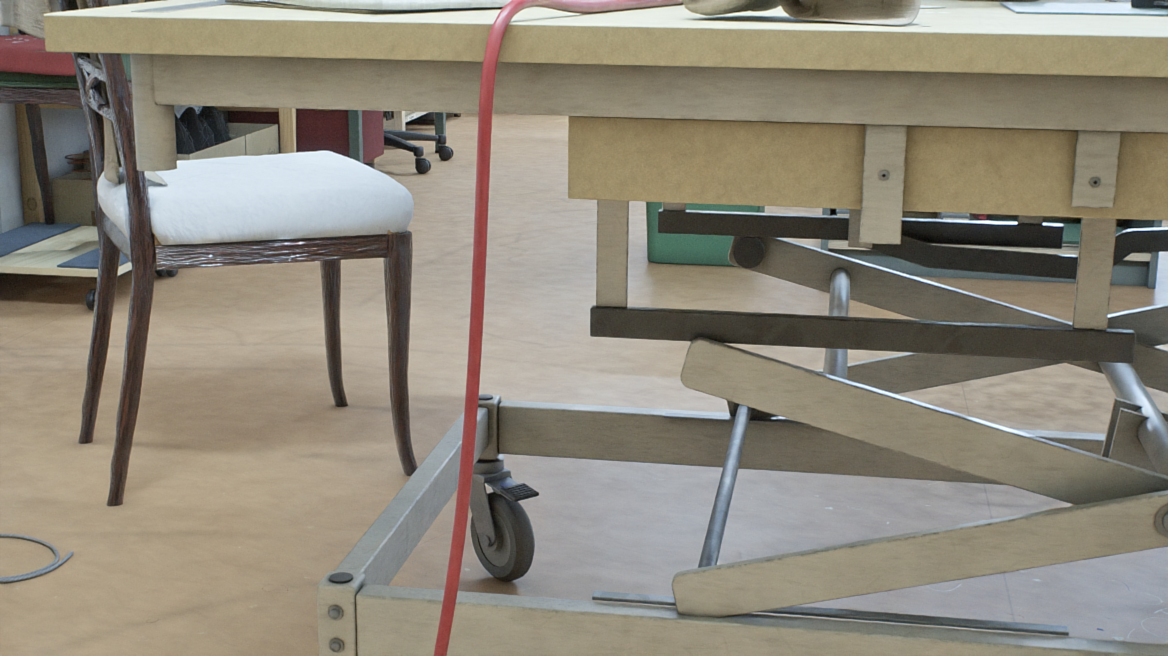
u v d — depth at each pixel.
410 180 5.667
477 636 1.574
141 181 2.413
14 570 2.261
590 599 2.182
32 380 3.187
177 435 2.857
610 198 1.323
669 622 1.537
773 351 3.451
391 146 5.906
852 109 1.255
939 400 3.107
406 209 2.547
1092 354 1.472
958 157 1.270
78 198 4.234
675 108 1.278
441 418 2.967
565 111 1.293
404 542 1.799
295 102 1.328
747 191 1.304
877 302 2.057
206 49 1.288
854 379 2.123
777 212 5.105
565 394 3.124
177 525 2.434
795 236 2.036
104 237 2.735
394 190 2.538
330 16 1.305
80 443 2.807
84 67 2.490
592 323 1.543
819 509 2.524
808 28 1.209
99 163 2.704
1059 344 1.475
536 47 1.244
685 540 2.393
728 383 1.519
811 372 1.505
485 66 1.232
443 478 1.964
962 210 1.279
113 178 2.550
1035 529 1.468
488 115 1.237
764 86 1.262
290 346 3.457
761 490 2.606
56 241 4.005
